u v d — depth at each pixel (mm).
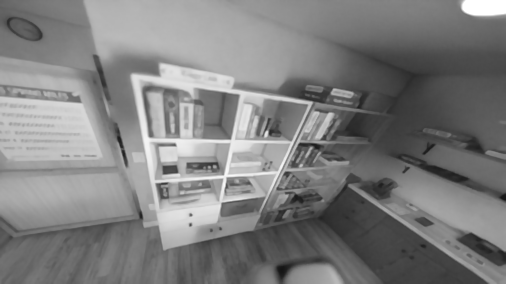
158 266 1402
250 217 1635
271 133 1170
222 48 938
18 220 1339
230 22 875
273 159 1391
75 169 1212
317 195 2014
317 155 1381
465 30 682
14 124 947
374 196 1619
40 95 905
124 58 828
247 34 935
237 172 1215
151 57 860
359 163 2118
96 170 1269
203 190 1381
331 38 1061
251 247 1711
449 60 1063
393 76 1520
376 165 1935
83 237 1515
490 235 1233
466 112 1321
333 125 1211
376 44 1020
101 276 1272
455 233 1324
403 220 1369
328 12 742
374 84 1506
